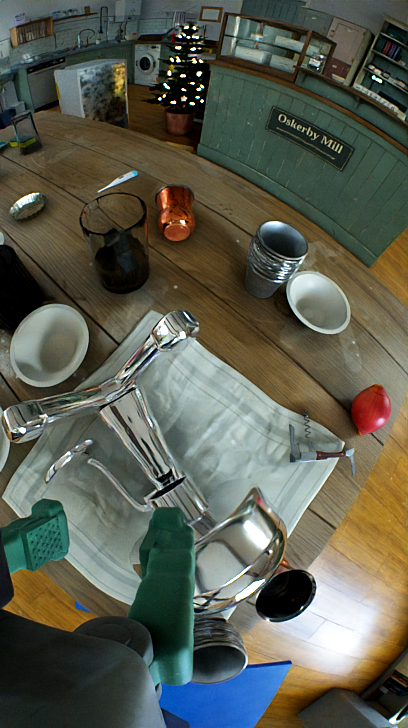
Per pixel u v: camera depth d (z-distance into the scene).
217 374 0.407
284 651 0.823
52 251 0.448
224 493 0.261
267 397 0.405
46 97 1.968
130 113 2.118
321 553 1.032
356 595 0.953
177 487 0.236
